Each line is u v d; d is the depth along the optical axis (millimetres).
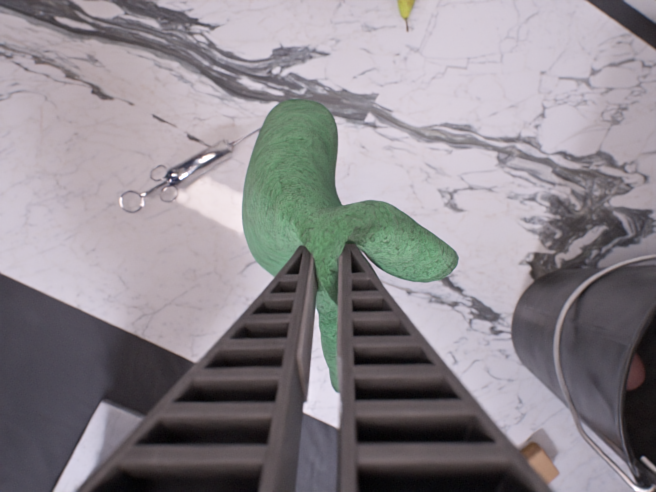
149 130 546
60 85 529
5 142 525
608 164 637
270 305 92
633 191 646
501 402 640
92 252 547
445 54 592
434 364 72
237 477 60
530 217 626
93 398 562
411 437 67
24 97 524
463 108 601
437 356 73
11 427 551
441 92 595
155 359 570
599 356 412
